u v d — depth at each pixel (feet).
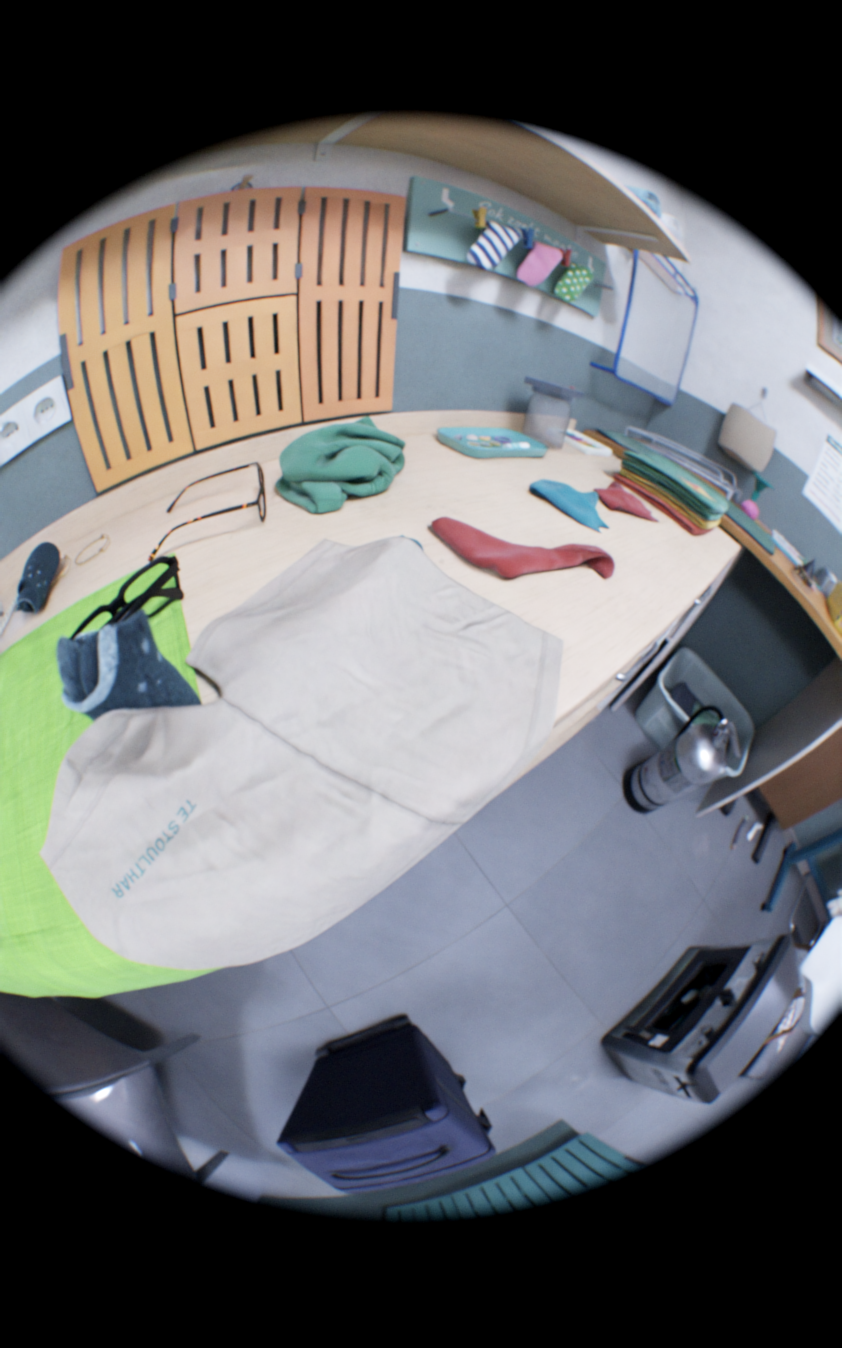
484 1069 1.598
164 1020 1.544
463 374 1.804
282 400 1.449
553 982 2.188
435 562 1.103
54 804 0.481
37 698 0.683
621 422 2.885
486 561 1.041
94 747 0.456
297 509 1.292
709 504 1.366
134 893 0.446
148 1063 0.731
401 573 0.949
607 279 1.251
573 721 2.501
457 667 0.842
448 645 0.882
